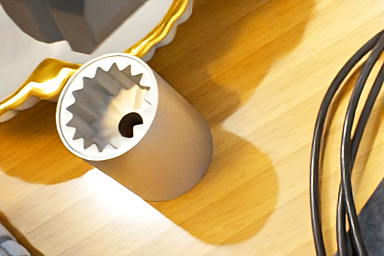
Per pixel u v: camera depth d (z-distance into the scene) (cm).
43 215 34.8
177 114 30.7
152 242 32.8
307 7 33.5
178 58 34.8
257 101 33.1
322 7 33.3
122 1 11.3
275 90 32.9
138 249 32.9
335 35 32.8
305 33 33.2
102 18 11.1
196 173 32.5
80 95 31.4
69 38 11.6
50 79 32.6
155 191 32.2
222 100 33.6
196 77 34.3
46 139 35.8
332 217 30.7
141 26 33.6
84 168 34.8
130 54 30.5
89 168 34.7
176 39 35.1
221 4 34.9
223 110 33.4
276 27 33.7
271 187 31.8
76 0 11.0
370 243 29.8
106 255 33.3
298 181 31.5
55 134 35.8
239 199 32.1
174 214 32.8
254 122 32.8
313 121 32.0
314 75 32.6
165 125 30.1
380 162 30.7
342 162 30.0
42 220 34.7
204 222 32.3
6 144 36.5
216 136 33.2
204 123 33.0
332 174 31.2
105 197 34.1
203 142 32.4
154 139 29.8
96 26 11.1
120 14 11.3
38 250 34.4
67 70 32.5
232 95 33.5
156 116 29.5
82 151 30.1
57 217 34.5
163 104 29.9
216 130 33.3
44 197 35.0
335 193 30.9
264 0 34.3
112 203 33.9
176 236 32.5
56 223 34.5
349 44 32.5
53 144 35.6
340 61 32.4
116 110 32.0
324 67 32.5
